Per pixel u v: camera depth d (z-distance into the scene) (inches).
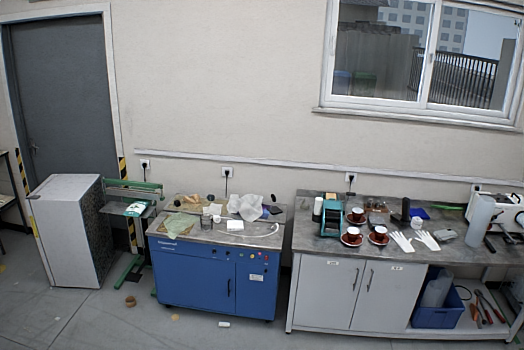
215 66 89.97
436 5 76.79
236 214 92.83
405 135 89.28
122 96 97.41
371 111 88.95
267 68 88.14
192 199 97.27
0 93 103.68
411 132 88.69
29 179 116.36
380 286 78.44
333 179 97.63
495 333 80.51
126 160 105.84
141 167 105.56
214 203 98.01
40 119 109.23
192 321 92.85
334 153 94.51
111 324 89.21
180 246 83.59
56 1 88.49
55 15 89.78
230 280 85.50
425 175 91.95
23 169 114.15
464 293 96.94
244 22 84.31
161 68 92.35
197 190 106.06
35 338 80.60
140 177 107.51
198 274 86.40
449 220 88.86
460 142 87.38
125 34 89.88
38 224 90.74
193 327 90.80
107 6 86.89
